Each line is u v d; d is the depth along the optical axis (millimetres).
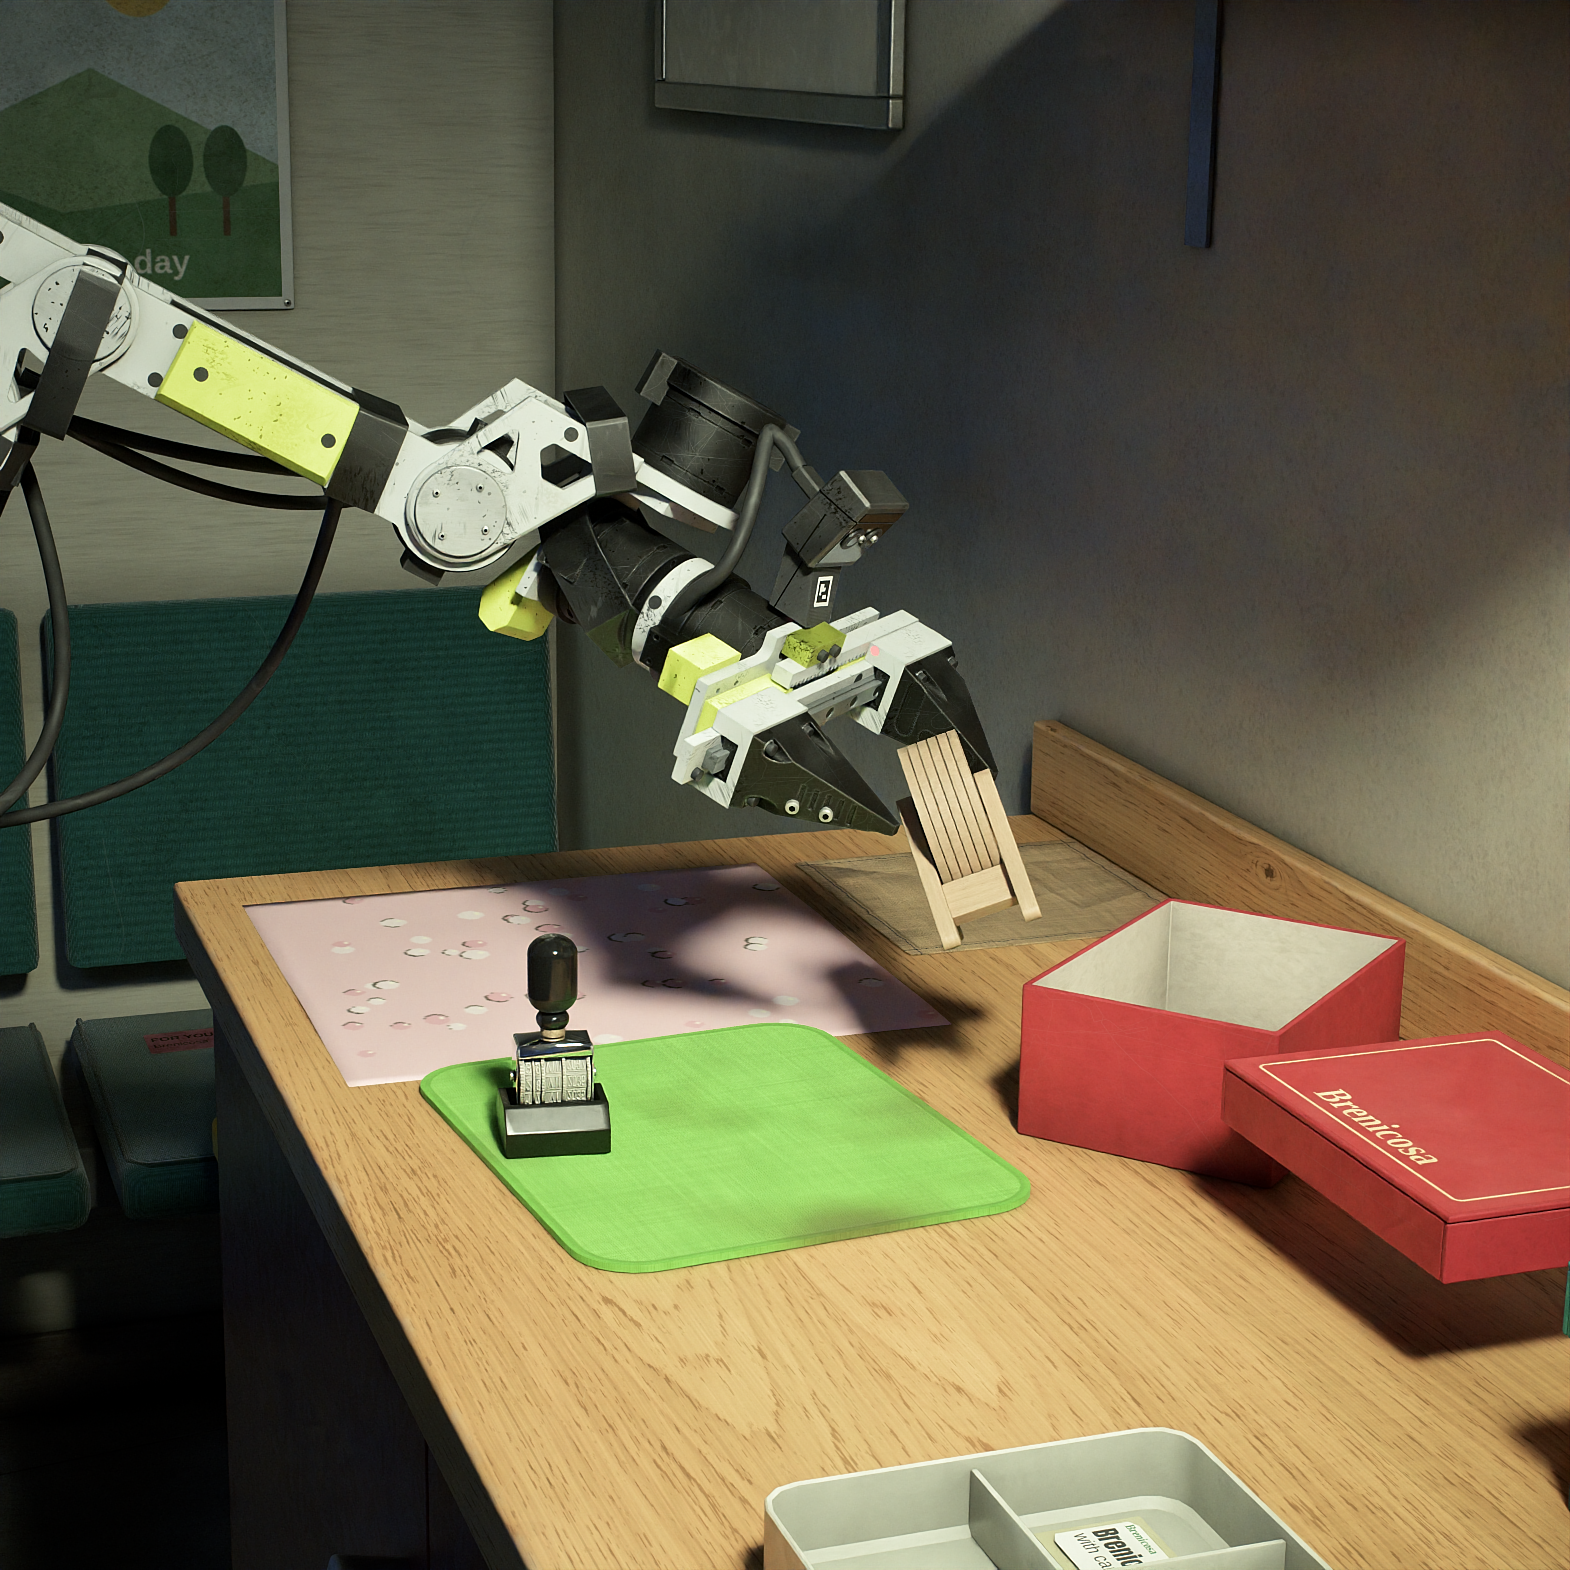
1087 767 1747
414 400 2857
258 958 1525
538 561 1361
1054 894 1657
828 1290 1134
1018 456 1852
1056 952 1556
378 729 2852
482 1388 1048
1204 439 1614
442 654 2866
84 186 2698
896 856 1729
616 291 2675
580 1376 1058
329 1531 1419
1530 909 1345
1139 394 1685
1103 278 1719
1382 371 1434
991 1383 1058
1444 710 1402
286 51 2730
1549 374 1302
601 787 2842
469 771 2885
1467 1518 968
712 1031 1414
